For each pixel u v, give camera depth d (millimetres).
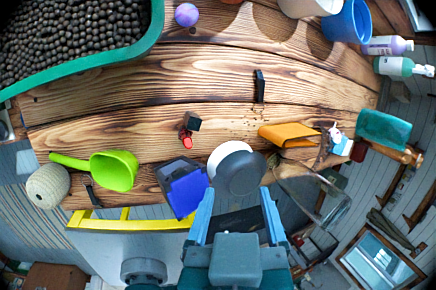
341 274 1628
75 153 208
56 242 1135
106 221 305
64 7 77
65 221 1080
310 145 258
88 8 88
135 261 319
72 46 104
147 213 1345
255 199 1706
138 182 272
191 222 368
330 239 2012
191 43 205
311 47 253
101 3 92
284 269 82
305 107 316
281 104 296
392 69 273
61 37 91
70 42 98
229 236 95
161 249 342
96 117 200
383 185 1222
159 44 192
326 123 362
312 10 157
